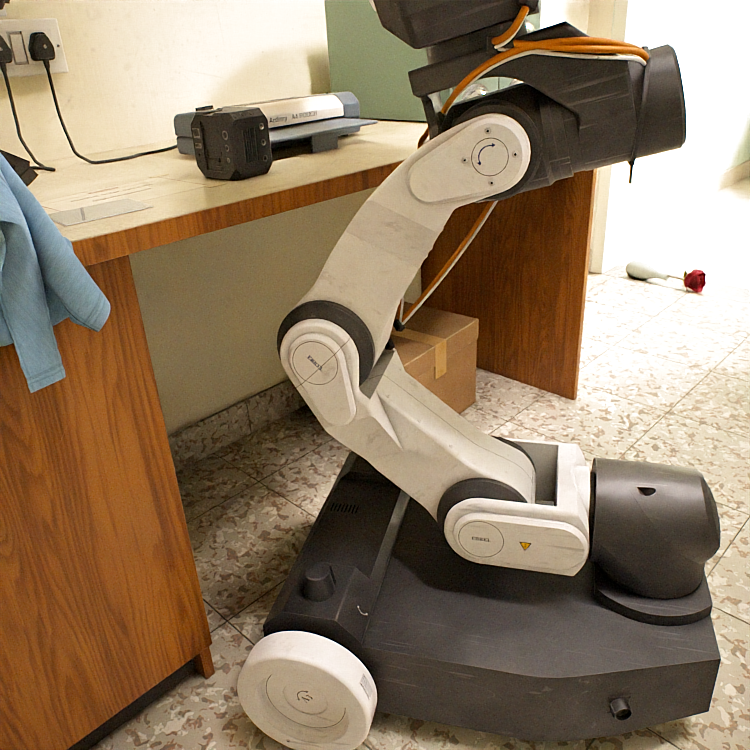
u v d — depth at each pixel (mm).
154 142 1417
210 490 1598
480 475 993
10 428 761
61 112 1271
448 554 1117
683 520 931
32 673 865
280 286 1725
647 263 2868
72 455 824
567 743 993
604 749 982
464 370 1804
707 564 1298
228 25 1466
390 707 1001
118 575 920
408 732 1023
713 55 3367
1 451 761
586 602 1009
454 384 1779
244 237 1605
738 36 3532
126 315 826
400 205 819
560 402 1873
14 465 776
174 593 1000
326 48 1668
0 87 1188
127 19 1311
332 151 1181
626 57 704
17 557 809
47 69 1191
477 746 997
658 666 904
